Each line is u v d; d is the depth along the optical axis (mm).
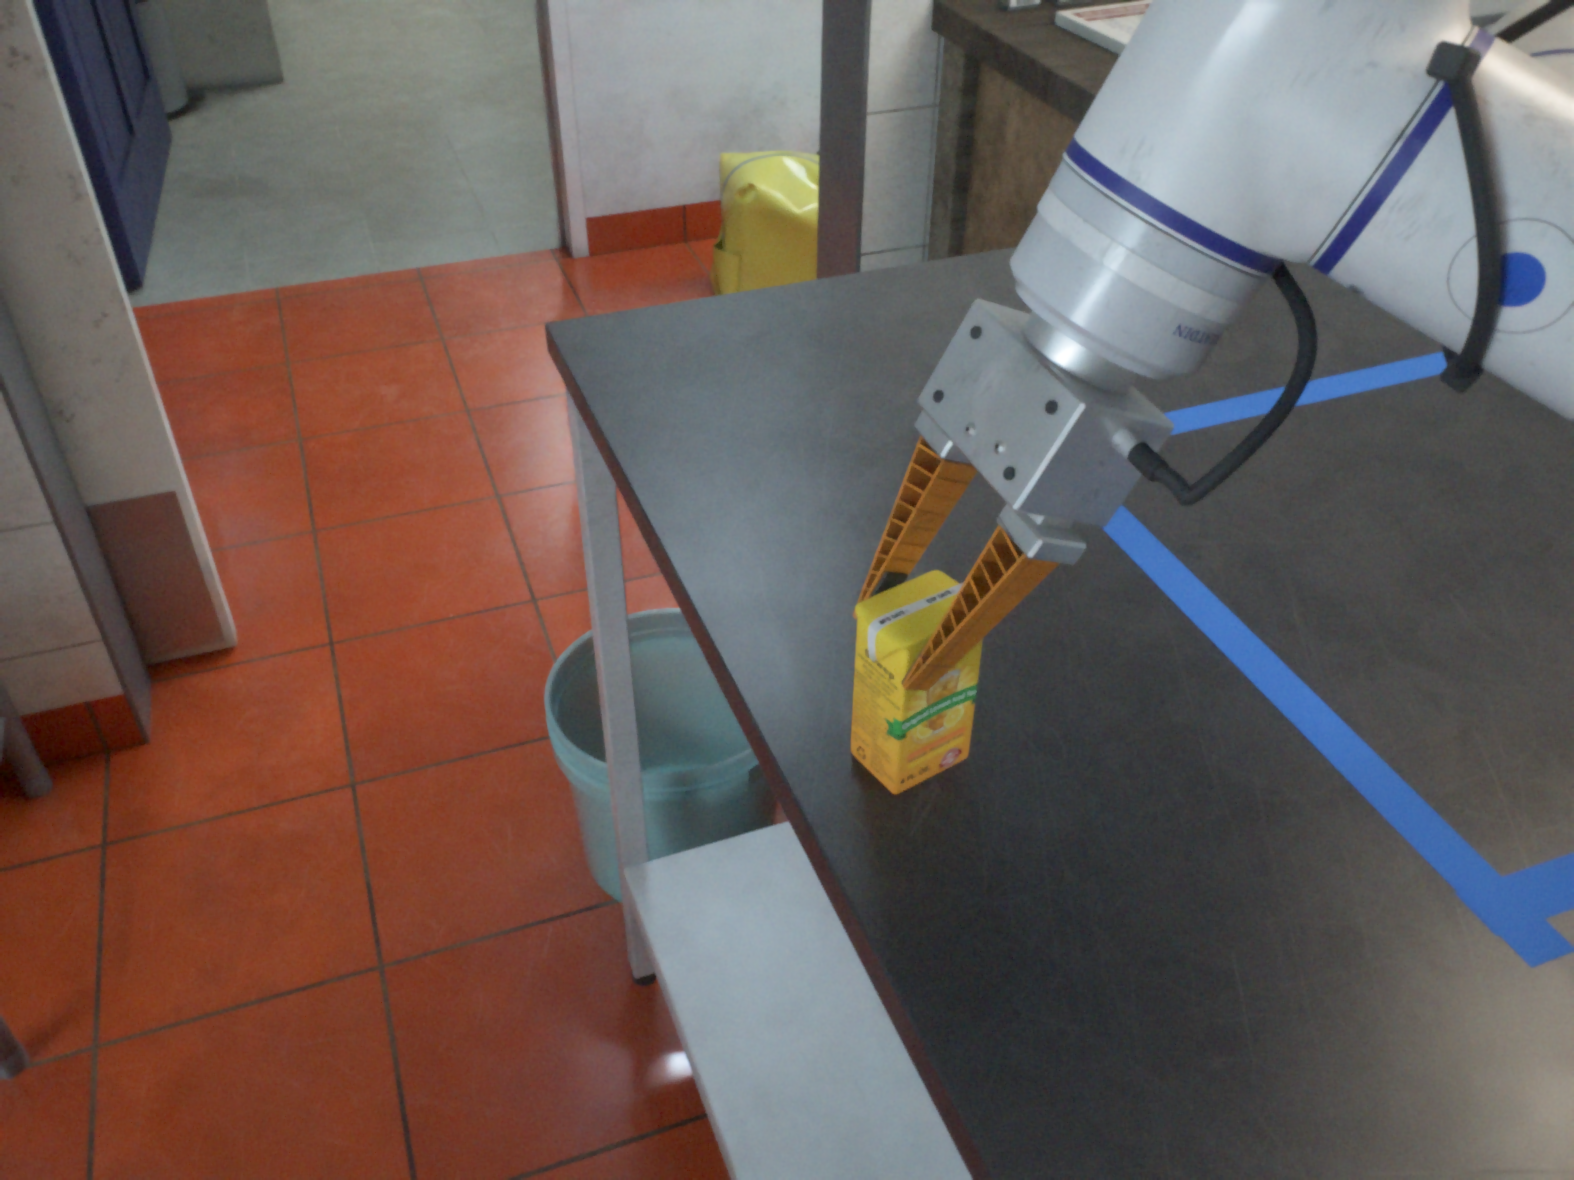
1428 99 470
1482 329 484
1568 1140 553
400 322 3033
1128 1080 573
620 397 1026
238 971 1660
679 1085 1541
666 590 2267
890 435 985
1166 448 974
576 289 3172
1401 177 477
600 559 1238
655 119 3175
